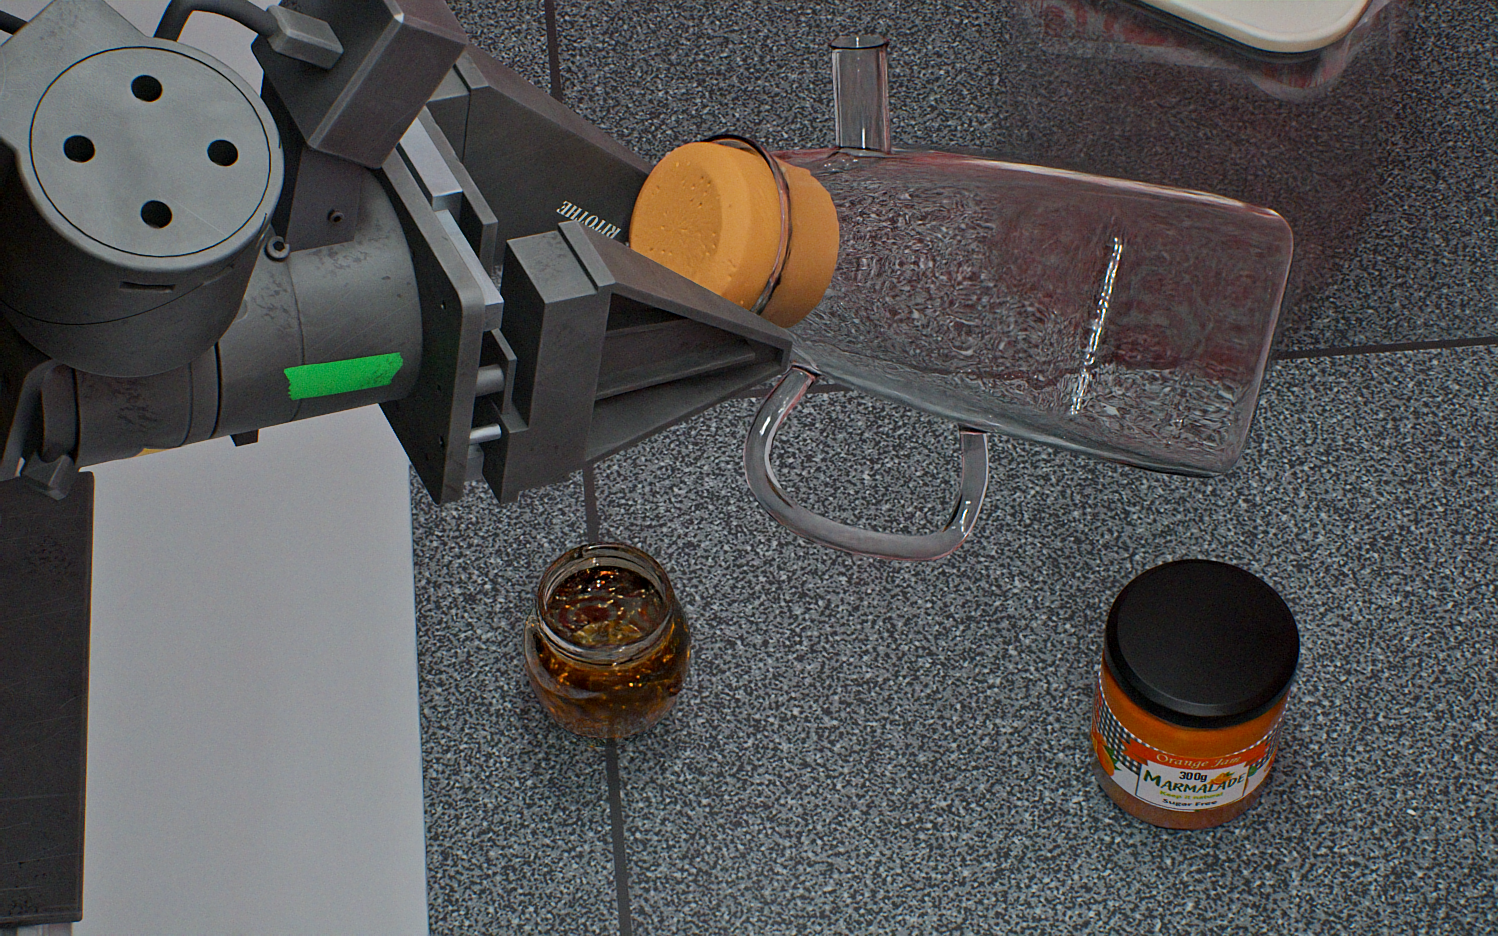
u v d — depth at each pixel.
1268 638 1.134
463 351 0.827
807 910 1.162
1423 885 1.168
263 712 1.213
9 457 0.842
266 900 1.166
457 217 0.851
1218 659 1.129
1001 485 1.272
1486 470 1.277
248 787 1.194
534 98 0.903
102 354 0.778
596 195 0.927
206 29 1.418
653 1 1.426
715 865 1.172
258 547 1.257
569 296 0.828
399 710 1.213
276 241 0.828
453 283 0.820
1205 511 1.265
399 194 0.841
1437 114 1.388
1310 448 1.283
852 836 1.180
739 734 1.205
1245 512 1.265
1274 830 1.182
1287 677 1.127
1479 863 1.174
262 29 0.783
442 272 0.824
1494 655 1.226
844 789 1.191
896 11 1.423
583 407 0.859
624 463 1.278
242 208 0.754
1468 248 1.344
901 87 1.396
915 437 1.286
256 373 0.830
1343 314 1.323
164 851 1.178
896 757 1.199
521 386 0.852
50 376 0.809
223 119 0.762
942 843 1.178
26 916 1.132
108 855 1.177
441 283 0.827
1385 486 1.272
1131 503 1.267
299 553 1.255
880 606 1.239
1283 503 1.267
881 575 1.247
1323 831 1.181
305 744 1.205
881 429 1.288
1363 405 1.296
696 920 1.159
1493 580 1.246
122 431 0.823
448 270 0.823
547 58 1.406
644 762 1.198
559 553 1.253
